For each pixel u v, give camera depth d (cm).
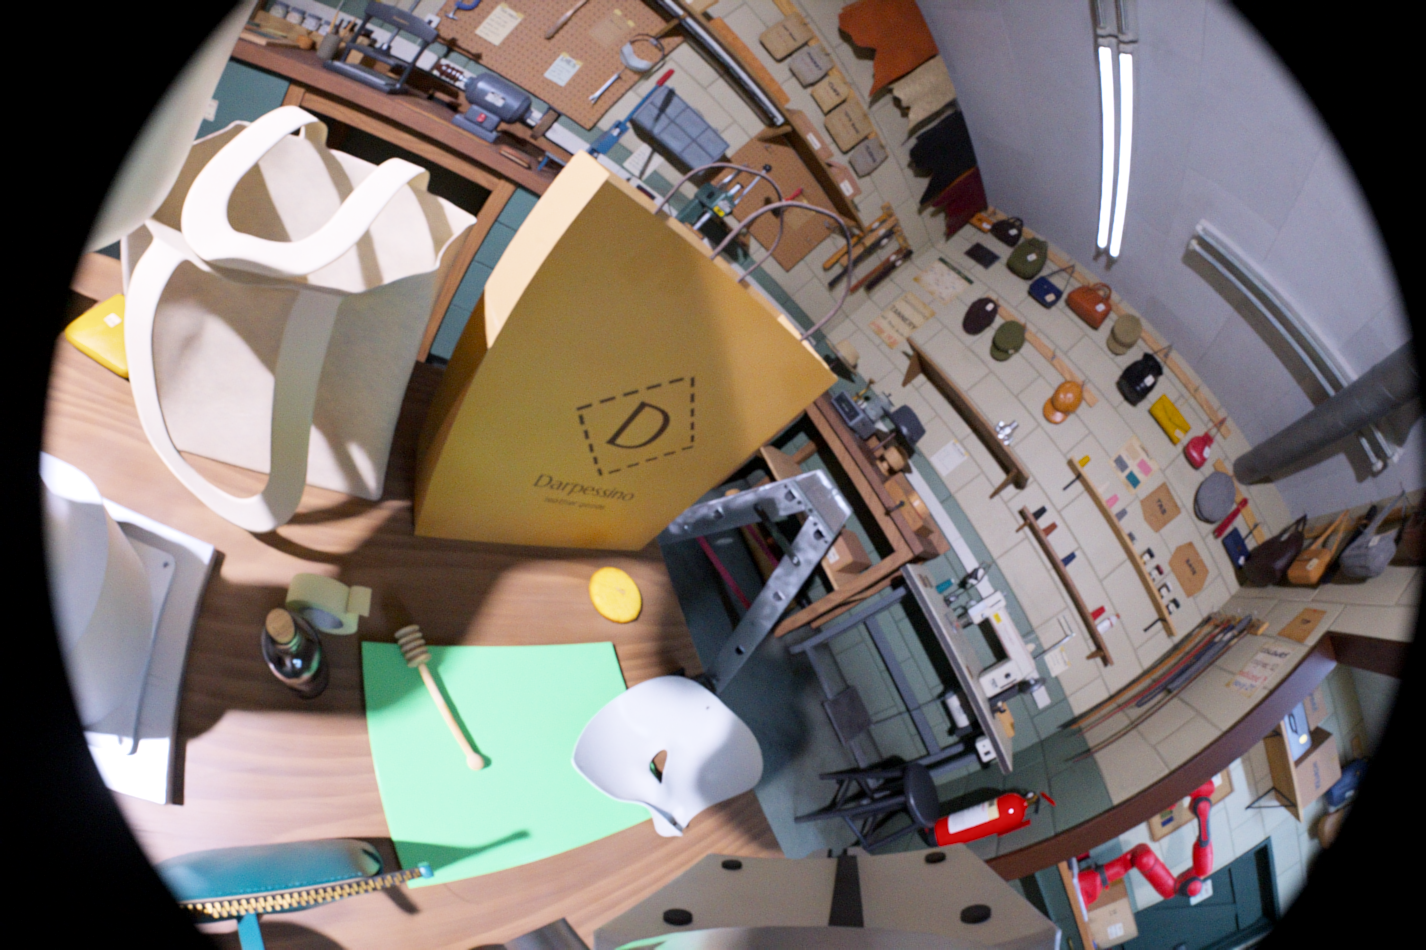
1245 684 40.0
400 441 28.8
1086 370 156.4
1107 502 136.3
